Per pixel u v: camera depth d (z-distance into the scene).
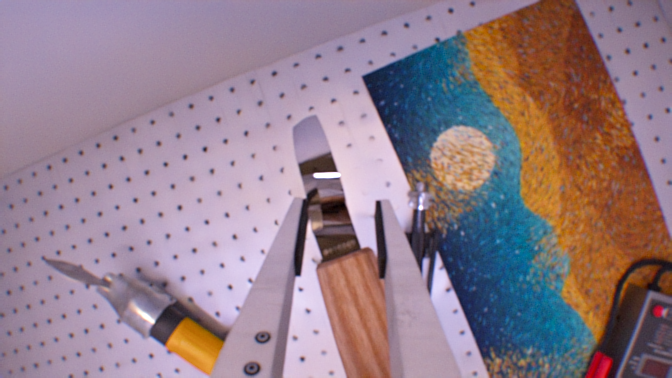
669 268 0.402
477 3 0.438
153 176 0.472
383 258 0.128
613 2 0.425
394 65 0.444
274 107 0.458
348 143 0.453
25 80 0.286
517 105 0.435
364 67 0.449
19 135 0.381
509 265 0.441
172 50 0.339
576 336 0.437
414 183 0.446
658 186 0.428
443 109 0.441
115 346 0.483
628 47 0.426
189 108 0.466
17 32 0.227
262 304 0.106
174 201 0.471
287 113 0.457
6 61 0.251
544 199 0.436
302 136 0.139
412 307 0.106
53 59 0.276
